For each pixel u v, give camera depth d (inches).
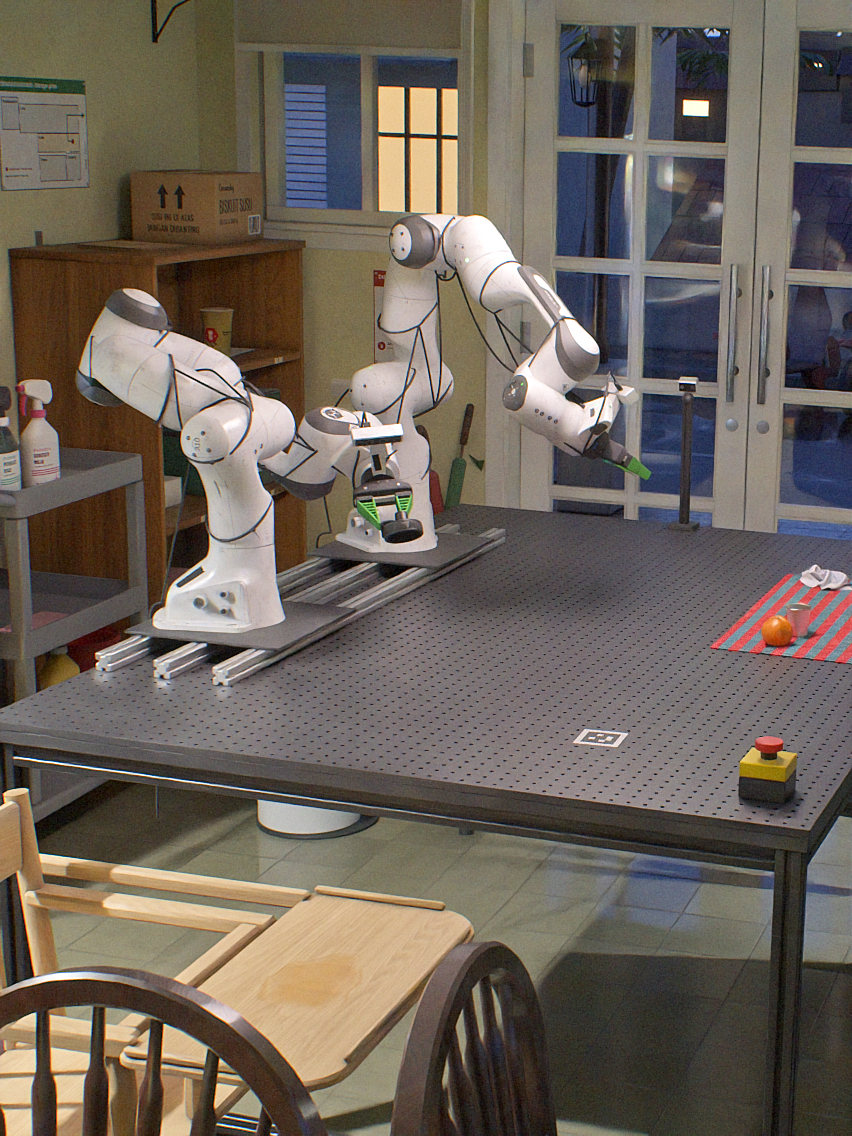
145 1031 84.89
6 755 114.53
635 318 233.60
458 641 134.61
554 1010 151.78
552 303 140.77
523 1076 83.42
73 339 201.86
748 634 139.11
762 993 156.17
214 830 186.43
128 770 112.85
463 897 172.88
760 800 105.41
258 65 235.95
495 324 233.05
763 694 124.97
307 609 136.01
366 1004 85.95
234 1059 72.54
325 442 137.64
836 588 152.89
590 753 112.07
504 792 105.61
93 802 192.56
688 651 134.38
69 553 207.80
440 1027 72.58
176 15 229.58
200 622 130.12
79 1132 89.61
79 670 188.61
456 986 74.73
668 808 103.64
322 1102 136.38
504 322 232.96
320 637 133.80
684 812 103.13
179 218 216.10
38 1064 75.69
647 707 121.24
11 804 96.55
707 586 153.44
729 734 116.55
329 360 239.88
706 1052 145.91
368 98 235.11
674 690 125.08
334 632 135.66
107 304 132.95
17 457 170.86
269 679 124.00
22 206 203.01
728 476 235.12
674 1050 146.03
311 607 136.59
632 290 233.00
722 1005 153.77
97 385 133.05
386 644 133.15
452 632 136.87
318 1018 84.45
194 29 233.93
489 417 235.80
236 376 138.03
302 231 236.45
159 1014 73.40
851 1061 145.40
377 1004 85.99
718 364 232.65
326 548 154.96
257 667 125.44
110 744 111.92
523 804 105.50
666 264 231.38
